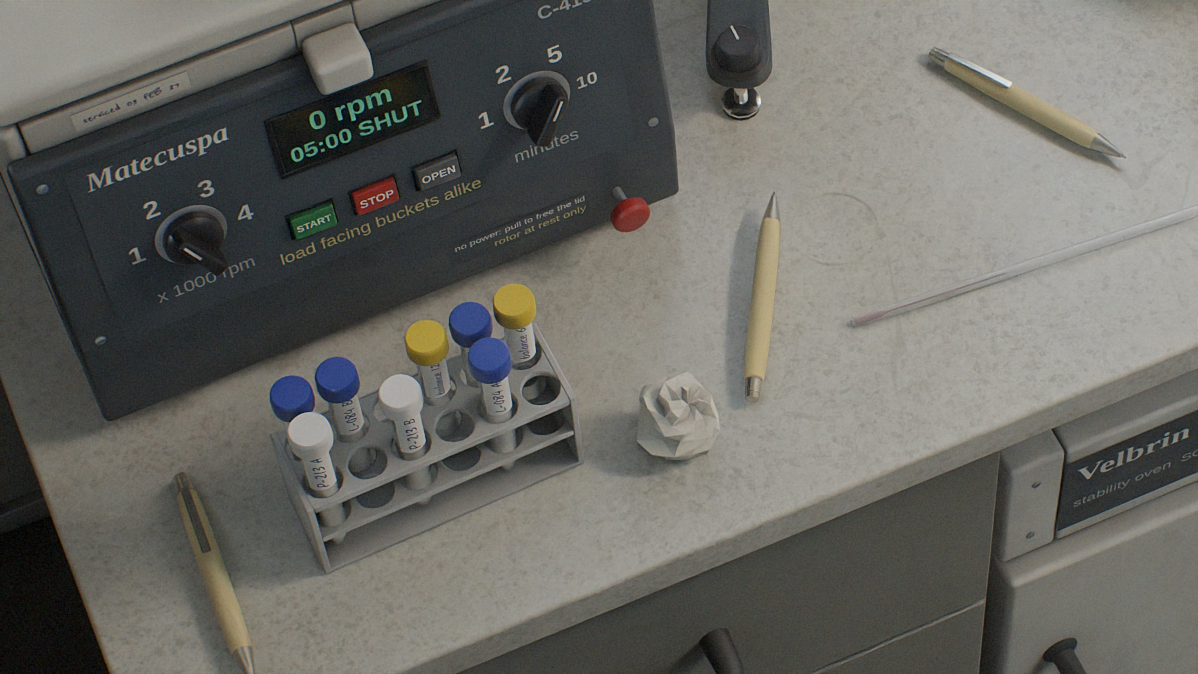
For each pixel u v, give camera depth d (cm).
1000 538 190.2
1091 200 175.6
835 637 182.0
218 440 166.3
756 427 166.9
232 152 155.1
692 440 163.3
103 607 160.5
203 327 162.0
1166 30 182.8
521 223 168.4
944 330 170.5
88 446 166.1
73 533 163.0
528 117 161.7
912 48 181.9
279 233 160.1
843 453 166.0
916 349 169.8
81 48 148.6
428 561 162.1
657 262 173.1
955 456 167.5
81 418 167.1
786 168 176.9
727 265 173.0
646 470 165.3
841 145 177.8
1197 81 180.6
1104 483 189.7
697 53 181.7
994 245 173.8
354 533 162.6
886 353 169.6
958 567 181.9
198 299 160.4
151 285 158.3
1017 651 200.7
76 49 148.6
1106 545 194.1
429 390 158.6
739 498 164.3
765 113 179.1
